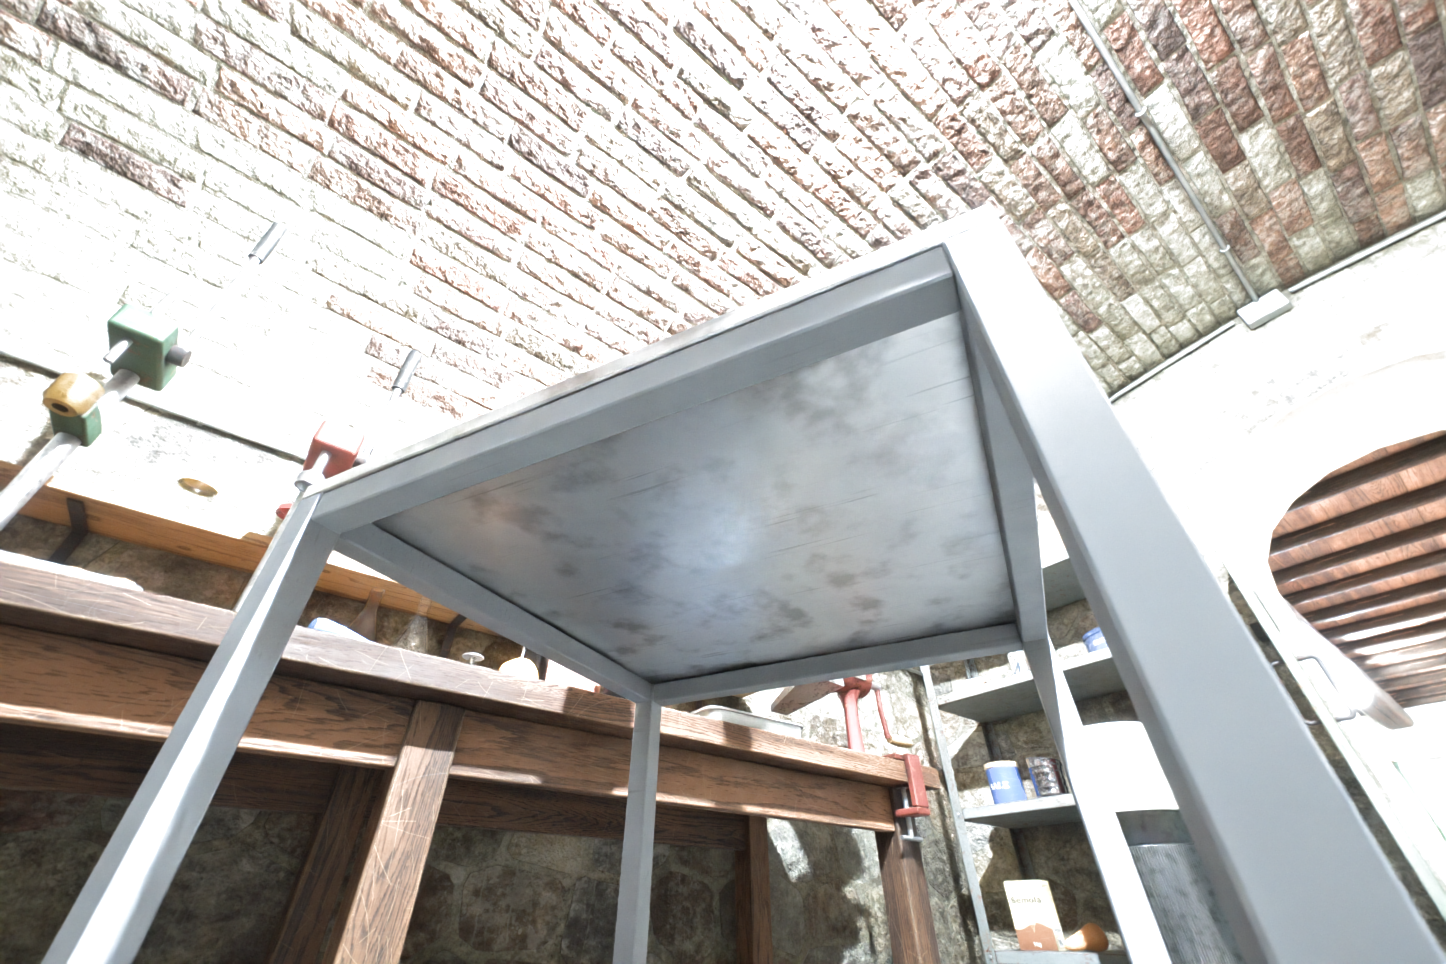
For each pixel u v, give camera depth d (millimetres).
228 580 1243
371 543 522
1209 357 2268
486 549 569
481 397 1775
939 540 555
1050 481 210
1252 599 1446
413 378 1681
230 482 1336
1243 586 1470
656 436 437
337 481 489
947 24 1507
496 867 1293
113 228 1348
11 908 879
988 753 2312
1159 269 2073
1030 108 1669
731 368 346
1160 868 1259
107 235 1345
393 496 450
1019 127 1702
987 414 377
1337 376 1927
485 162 1575
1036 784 1907
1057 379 231
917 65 1576
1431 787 3578
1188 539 178
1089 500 199
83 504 1056
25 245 1273
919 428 430
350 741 745
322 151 1463
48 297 1279
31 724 597
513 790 1303
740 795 1070
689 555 578
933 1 1472
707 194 1738
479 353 1758
